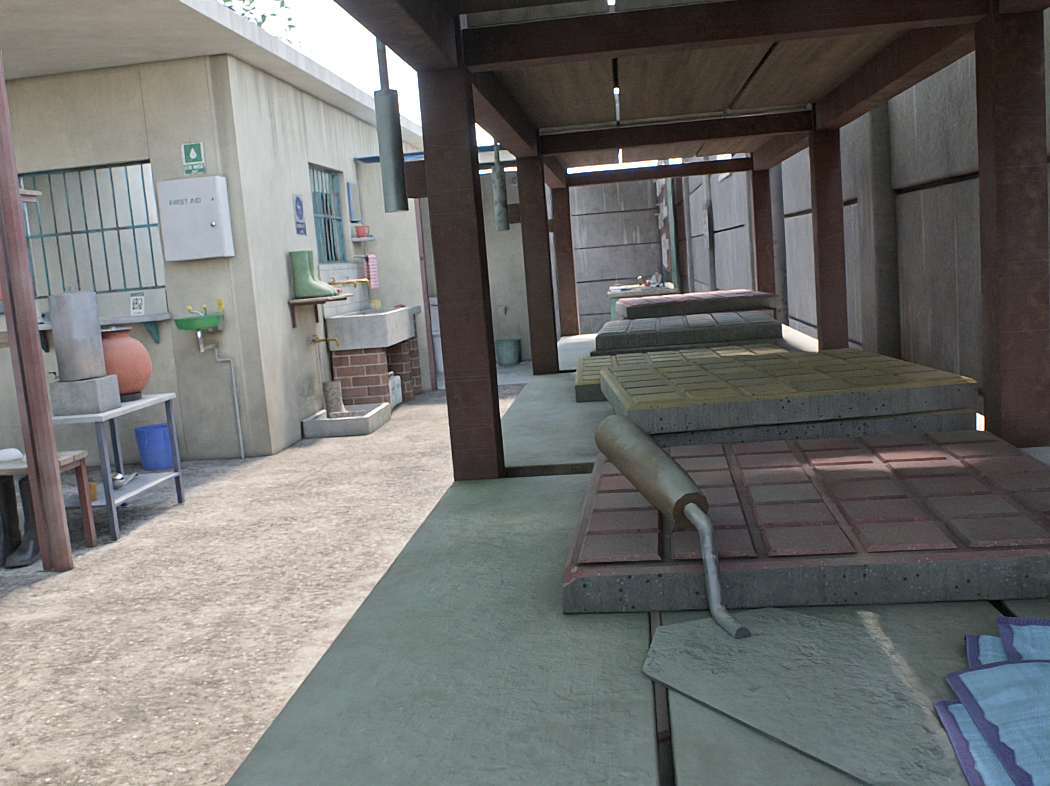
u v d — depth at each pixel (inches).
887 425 33.27
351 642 19.31
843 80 50.16
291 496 208.28
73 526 196.76
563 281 89.96
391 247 362.65
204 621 134.44
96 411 182.01
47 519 163.29
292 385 277.32
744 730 14.50
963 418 33.09
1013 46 29.54
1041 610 17.95
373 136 387.75
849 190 81.66
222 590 147.59
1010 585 18.55
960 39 32.96
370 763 14.44
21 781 92.93
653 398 34.04
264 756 14.90
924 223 62.14
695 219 258.93
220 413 258.67
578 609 19.81
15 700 112.28
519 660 17.78
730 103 55.50
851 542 19.91
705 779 13.25
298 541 171.95
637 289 302.67
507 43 31.31
